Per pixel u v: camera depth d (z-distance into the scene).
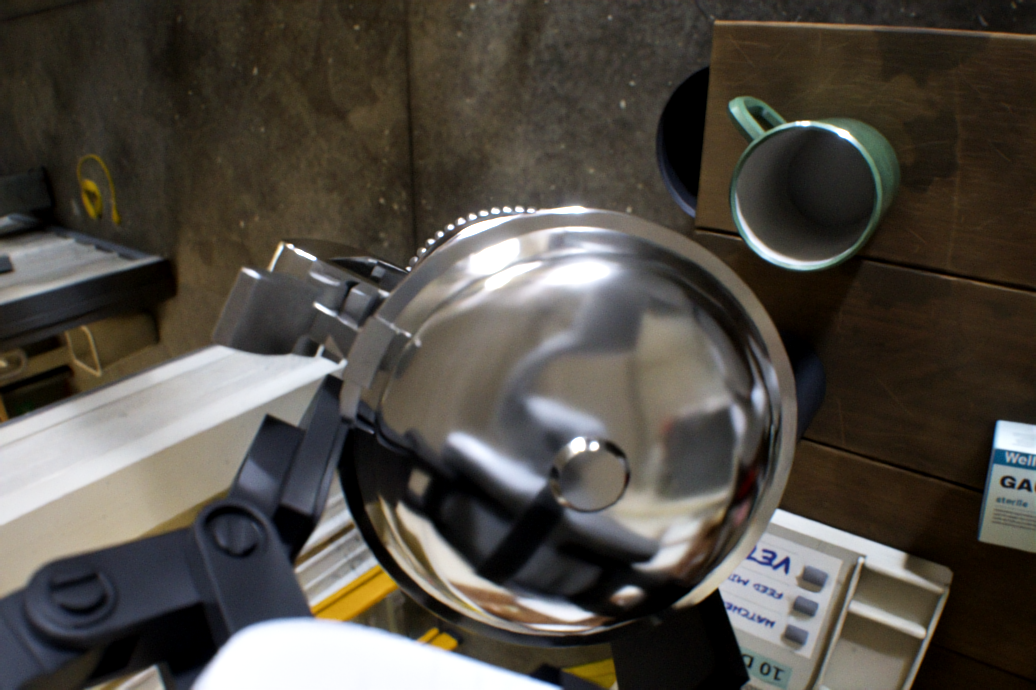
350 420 0.123
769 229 0.401
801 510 0.520
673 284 0.116
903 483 0.465
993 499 0.394
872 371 0.451
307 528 0.103
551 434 0.112
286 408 1.549
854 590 0.487
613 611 0.125
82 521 1.197
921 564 0.466
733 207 0.375
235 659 0.067
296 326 0.114
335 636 0.073
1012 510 0.389
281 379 1.598
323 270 0.130
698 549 0.123
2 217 3.423
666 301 0.114
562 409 0.112
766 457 0.124
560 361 0.111
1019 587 0.439
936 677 0.499
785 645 0.527
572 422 0.112
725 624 0.139
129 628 0.080
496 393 0.111
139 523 1.300
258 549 0.095
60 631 0.073
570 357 0.111
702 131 1.086
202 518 0.091
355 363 0.119
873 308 0.437
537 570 0.119
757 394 0.120
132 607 0.081
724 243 0.482
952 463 0.440
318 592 1.929
